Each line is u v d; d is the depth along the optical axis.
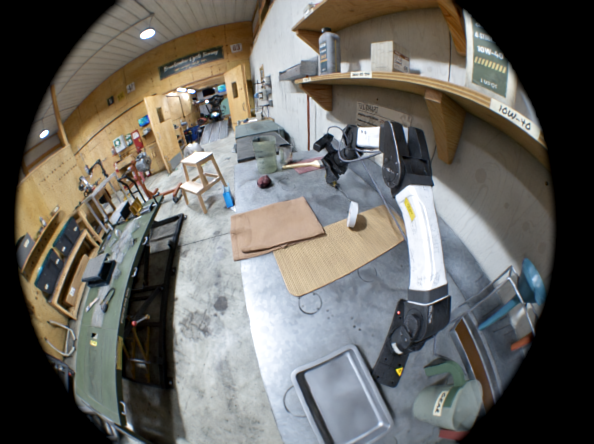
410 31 0.148
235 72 2.648
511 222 0.102
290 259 0.421
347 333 0.277
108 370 0.262
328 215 0.536
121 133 2.662
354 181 0.685
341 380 0.205
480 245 0.202
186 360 0.816
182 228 1.887
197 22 1.418
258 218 0.533
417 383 0.152
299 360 0.249
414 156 0.230
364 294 0.334
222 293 1.262
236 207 0.603
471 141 0.175
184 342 0.922
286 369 0.237
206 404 0.584
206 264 1.481
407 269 0.359
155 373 0.663
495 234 0.153
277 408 0.176
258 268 0.412
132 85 1.976
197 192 1.859
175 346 0.882
